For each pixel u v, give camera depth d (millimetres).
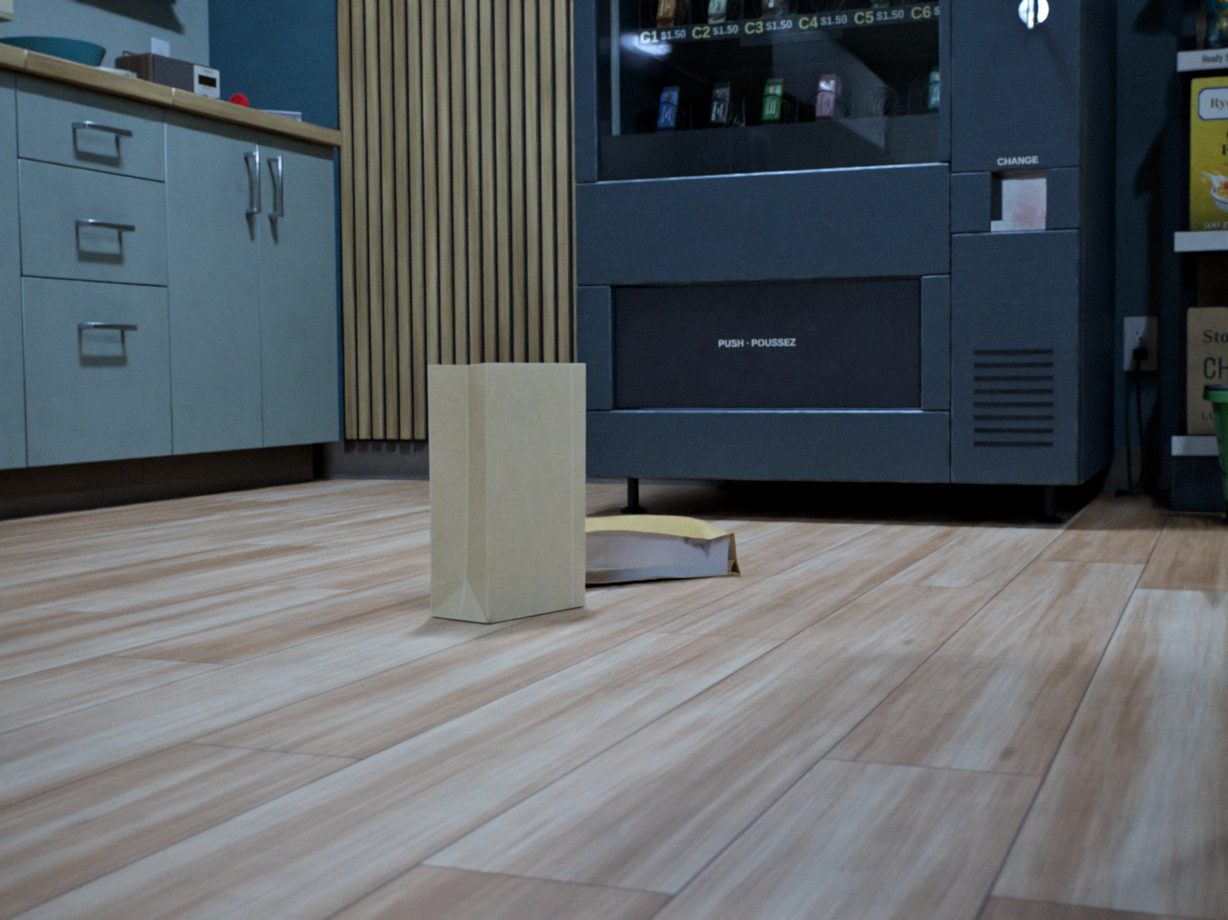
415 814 985
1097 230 2955
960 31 2677
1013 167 2658
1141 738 1168
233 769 1102
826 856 892
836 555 2333
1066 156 2626
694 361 2895
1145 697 1313
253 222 3684
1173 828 940
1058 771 1075
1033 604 1833
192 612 1832
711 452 2878
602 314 2940
